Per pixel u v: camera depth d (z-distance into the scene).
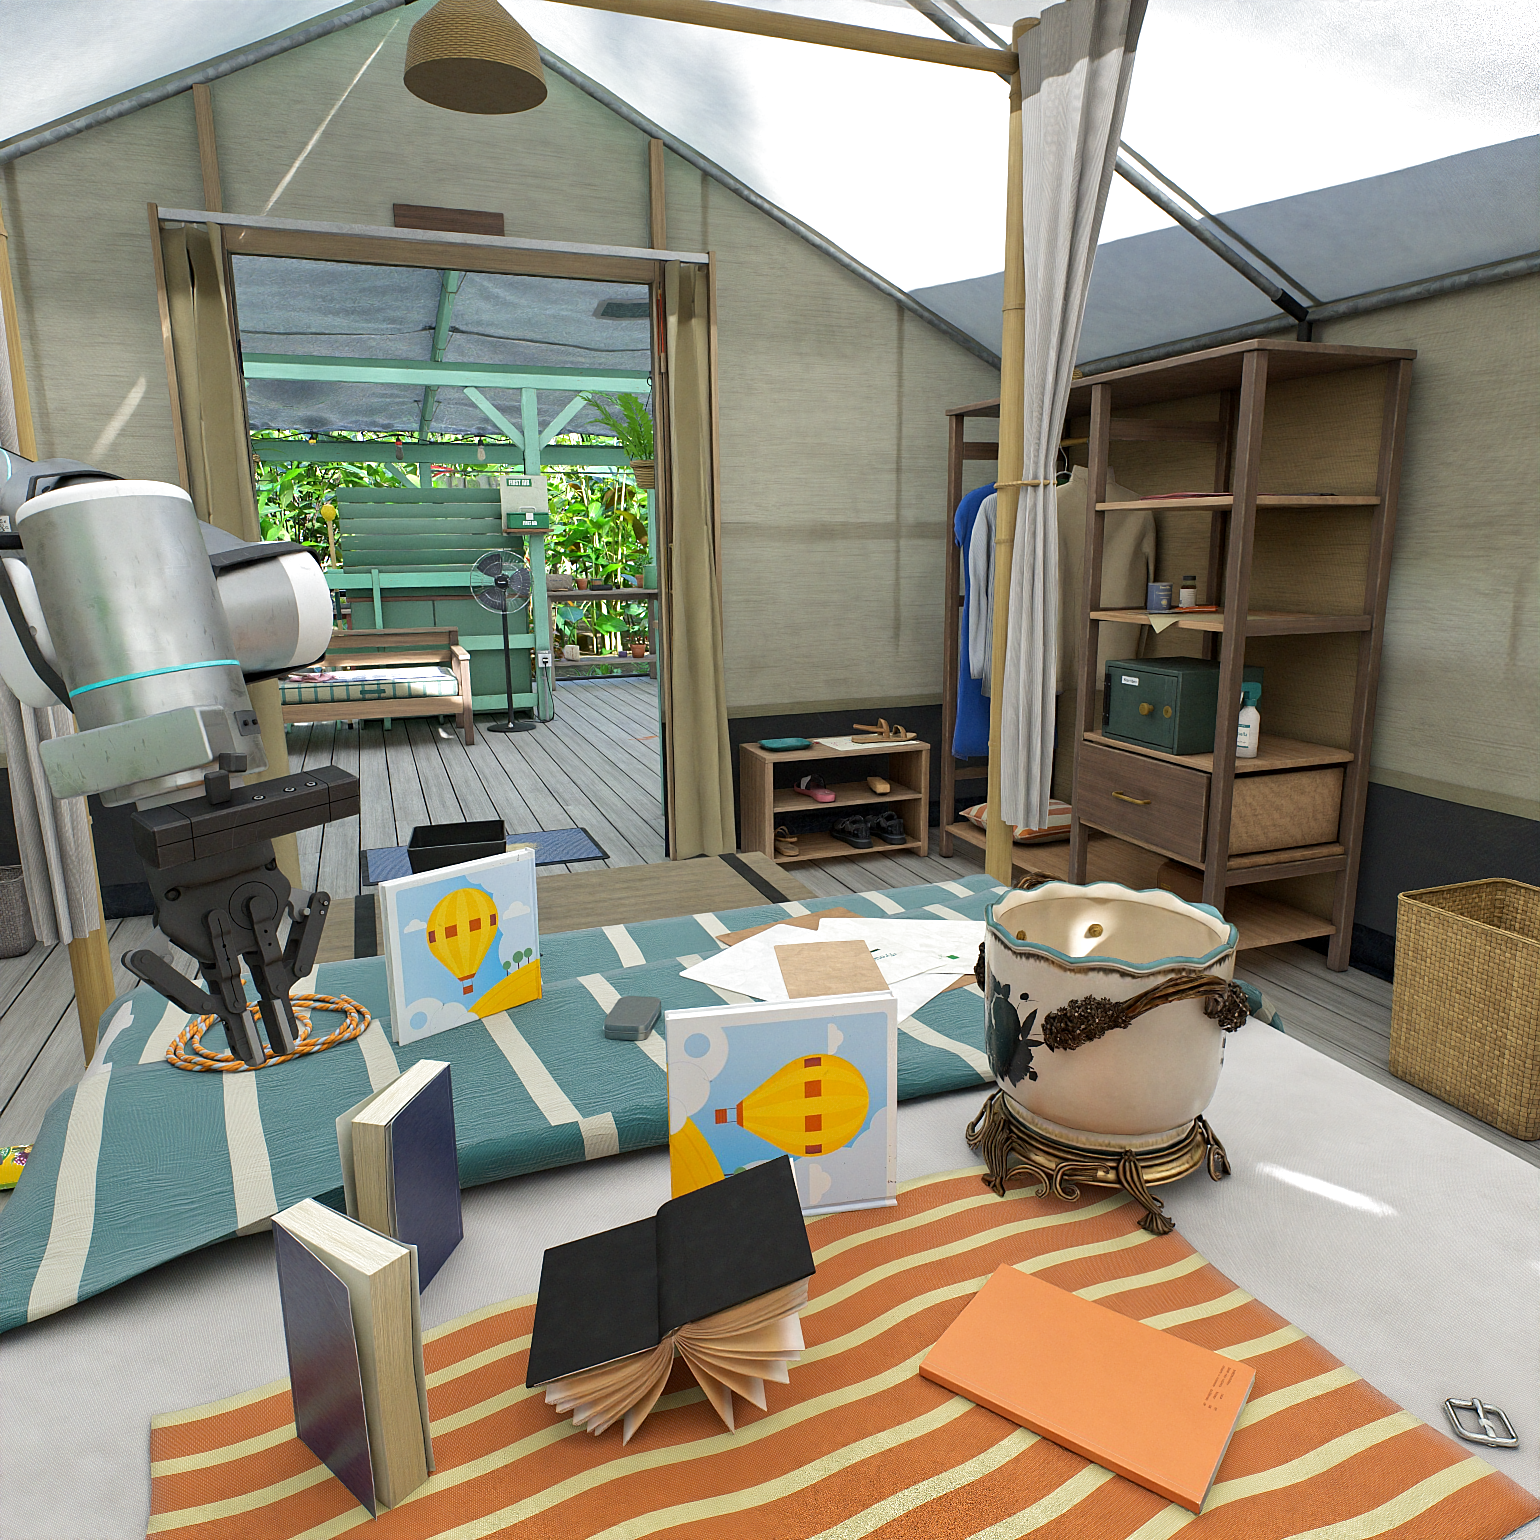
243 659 0.809
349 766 5.977
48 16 2.587
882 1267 0.969
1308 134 2.422
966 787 4.606
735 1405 0.816
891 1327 0.895
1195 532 3.440
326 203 3.372
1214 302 3.247
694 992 1.557
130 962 0.667
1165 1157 1.047
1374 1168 1.116
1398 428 2.733
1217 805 2.775
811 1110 1.020
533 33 3.457
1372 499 2.774
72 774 0.638
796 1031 1.002
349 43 3.303
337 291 5.782
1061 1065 1.019
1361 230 2.654
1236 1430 0.789
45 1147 1.179
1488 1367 0.848
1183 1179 1.102
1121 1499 0.733
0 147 3.067
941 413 4.226
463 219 3.505
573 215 3.630
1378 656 2.858
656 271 3.703
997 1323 0.881
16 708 1.436
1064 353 1.844
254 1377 0.851
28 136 3.086
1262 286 2.950
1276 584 3.152
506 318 6.409
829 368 4.042
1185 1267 0.964
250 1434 0.793
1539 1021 2.124
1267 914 3.127
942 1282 0.948
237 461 3.230
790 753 3.933
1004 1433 0.788
